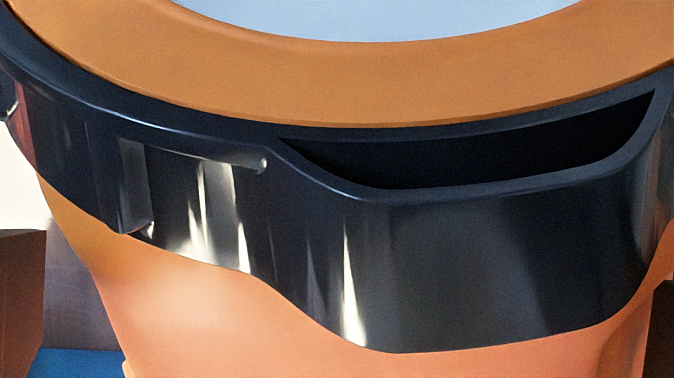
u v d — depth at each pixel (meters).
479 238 0.108
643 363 0.150
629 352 0.146
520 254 0.109
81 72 0.119
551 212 0.108
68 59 0.122
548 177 0.107
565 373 0.135
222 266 0.122
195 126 0.114
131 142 0.117
